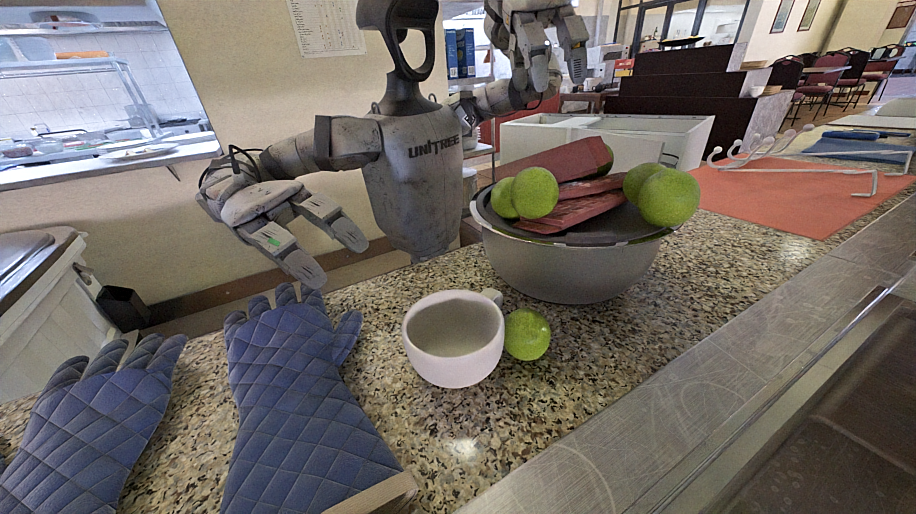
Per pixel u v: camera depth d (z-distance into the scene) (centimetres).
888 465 38.8
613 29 766.8
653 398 27.6
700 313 38.2
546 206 32.4
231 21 122.6
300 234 168.4
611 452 24.2
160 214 137.0
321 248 177.0
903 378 36.5
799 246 48.6
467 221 283.2
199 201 40.3
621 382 31.0
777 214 58.0
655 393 28.0
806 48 667.7
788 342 31.5
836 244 48.3
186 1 115.0
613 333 36.6
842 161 79.4
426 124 56.7
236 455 25.3
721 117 346.9
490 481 24.6
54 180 112.6
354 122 51.0
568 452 24.4
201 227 146.1
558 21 40.9
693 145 169.9
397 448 27.4
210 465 27.5
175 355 35.1
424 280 49.4
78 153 246.3
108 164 122.3
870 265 40.8
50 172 117.7
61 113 422.6
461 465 25.7
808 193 64.6
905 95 626.6
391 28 48.0
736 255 48.0
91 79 422.7
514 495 22.3
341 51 143.1
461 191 69.4
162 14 113.2
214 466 27.4
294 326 37.1
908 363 35.8
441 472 25.4
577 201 38.9
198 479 26.6
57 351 88.1
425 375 29.5
